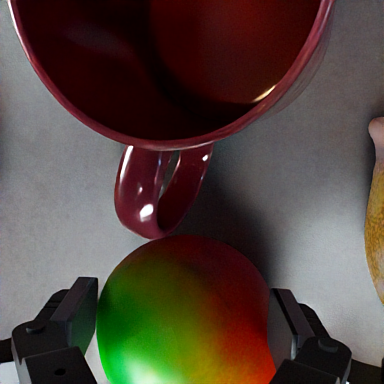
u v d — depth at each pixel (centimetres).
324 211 20.5
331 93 19.4
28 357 10.7
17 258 25.7
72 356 10.8
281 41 19.2
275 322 16.1
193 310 15.3
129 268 16.1
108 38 16.8
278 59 19.3
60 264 25.0
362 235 20.3
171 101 20.1
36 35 12.5
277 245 21.4
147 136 12.3
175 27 20.2
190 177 19.9
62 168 23.7
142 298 15.1
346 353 12.7
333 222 20.5
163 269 15.9
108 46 16.7
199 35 20.0
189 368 14.9
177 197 19.2
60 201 24.2
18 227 25.2
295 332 13.8
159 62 20.8
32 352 11.8
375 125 17.7
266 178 20.9
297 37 19.0
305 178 20.4
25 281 25.8
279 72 19.4
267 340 17.4
